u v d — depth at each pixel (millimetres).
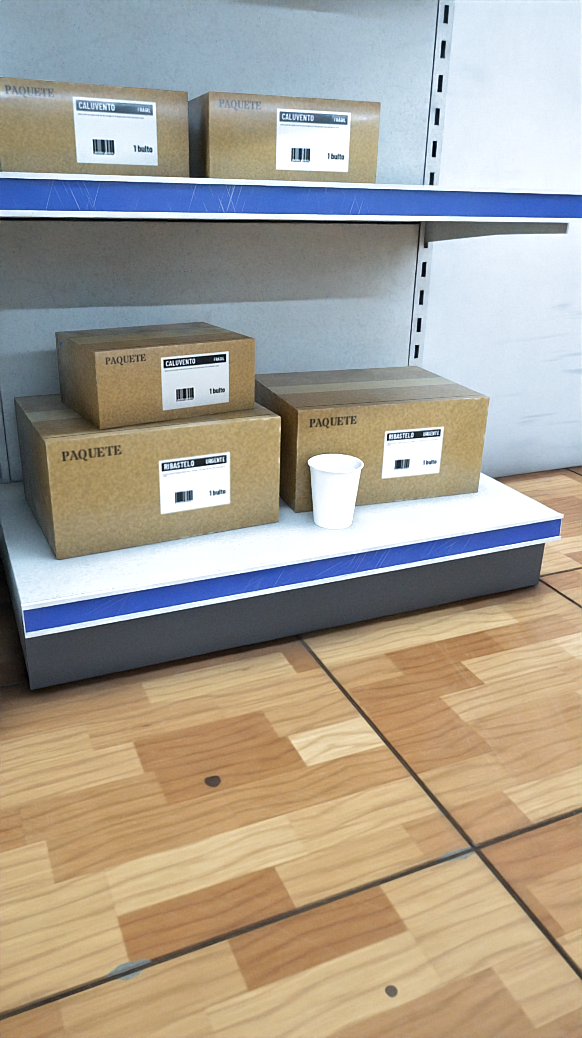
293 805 818
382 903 709
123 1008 612
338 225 1342
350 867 745
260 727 935
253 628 1084
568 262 1641
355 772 867
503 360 1666
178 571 998
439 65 1311
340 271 1374
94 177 818
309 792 836
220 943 667
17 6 1049
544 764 887
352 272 1384
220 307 1311
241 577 1014
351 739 919
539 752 906
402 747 908
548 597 1256
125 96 943
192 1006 615
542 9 1416
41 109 910
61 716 945
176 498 1063
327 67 1240
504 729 943
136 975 638
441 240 1372
